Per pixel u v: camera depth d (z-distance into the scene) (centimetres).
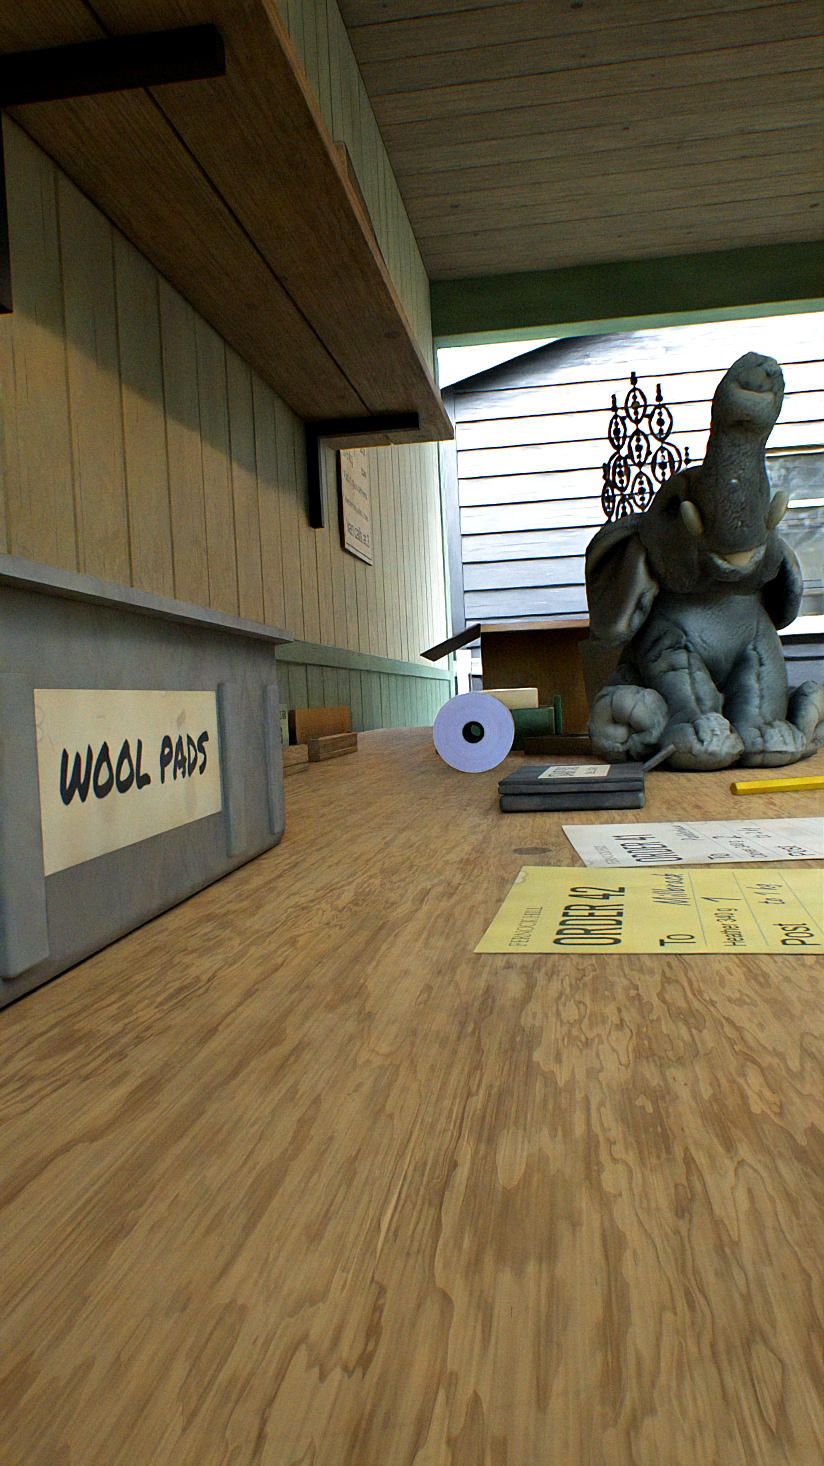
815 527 826.5
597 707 75.3
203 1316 10.1
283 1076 16.6
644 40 249.5
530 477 549.0
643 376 539.1
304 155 93.7
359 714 220.1
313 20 205.7
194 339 128.1
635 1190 12.2
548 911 27.9
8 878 20.4
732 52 255.8
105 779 25.8
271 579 157.6
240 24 75.3
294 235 109.4
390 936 26.2
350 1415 8.6
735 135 294.6
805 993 19.7
